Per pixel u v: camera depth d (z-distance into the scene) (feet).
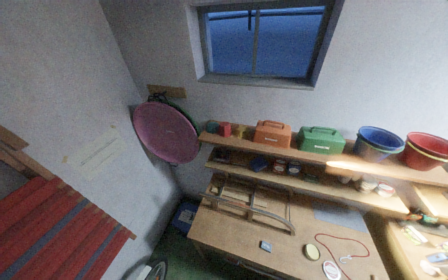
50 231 1.710
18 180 2.032
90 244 2.118
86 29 2.529
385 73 2.090
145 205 4.542
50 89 2.210
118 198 3.591
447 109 2.132
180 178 5.915
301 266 2.974
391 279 3.043
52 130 2.293
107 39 2.867
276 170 3.330
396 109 2.316
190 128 3.429
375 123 2.530
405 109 2.281
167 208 5.765
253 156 3.805
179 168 5.449
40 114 2.146
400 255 2.935
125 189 3.751
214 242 3.344
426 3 1.626
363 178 2.867
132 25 2.727
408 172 2.192
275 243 3.294
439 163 2.017
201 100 3.300
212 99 3.199
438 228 3.028
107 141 3.136
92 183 2.967
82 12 2.446
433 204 2.616
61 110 2.362
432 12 1.651
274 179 3.234
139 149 4.011
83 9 2.453
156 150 4.094
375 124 2.540
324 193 2.959
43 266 1.680
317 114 2.728
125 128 3.512
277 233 3.448
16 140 1.242
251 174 3.359
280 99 2.760
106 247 2.332
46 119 2.213
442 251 2.844
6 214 1.417
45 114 2.195
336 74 2.266
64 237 1.830
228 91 2.972
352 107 2.483
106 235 2.323
